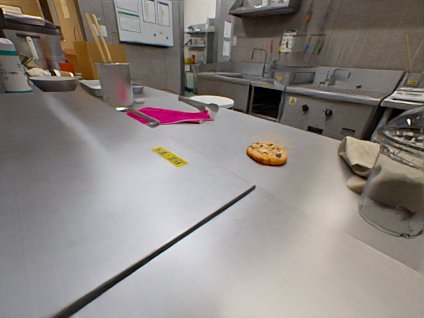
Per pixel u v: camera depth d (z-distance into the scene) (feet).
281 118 5.743
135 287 0.370
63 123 1.166
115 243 0.453
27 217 0.508
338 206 0.863
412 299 0.384
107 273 0.391
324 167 1.187
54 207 0.545
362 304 0.369
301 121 5.345
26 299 0.345
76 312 0.332
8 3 12.148
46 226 0.485
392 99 4.084
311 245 0.480
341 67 6.254
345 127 4.634
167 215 0.544
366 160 1.156
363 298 0.379
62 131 1.051
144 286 0.373
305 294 0.377
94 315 0.329
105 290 0.380
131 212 0.545
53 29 3.913
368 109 4.230
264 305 0.356
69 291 0.359
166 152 0.893
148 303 0.348
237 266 0.420
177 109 2.264
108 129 1.119
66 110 1.418
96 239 0.460
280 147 1.305
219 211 0.588
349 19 5.797
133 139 1.009
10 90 1.967
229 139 1.510
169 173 0.738
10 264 0.398
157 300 0.353
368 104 4.161
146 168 0.761
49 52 3.855
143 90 3.330
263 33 7.726
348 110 4.492
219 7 12.197
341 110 4.590
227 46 13.795
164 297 0.358
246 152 1.315
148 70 10.508
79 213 0.530
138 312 0.335
